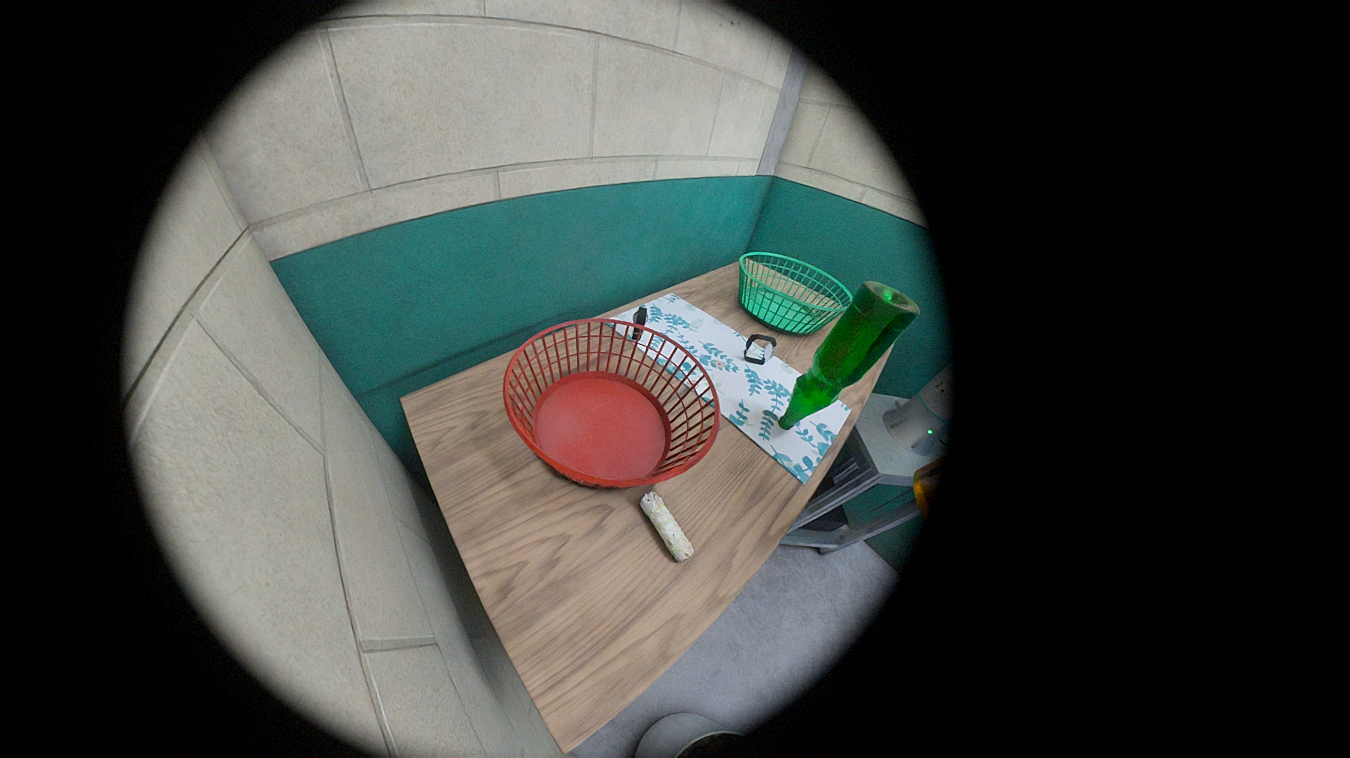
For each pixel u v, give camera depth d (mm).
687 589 326
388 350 527
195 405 136
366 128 309
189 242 169
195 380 142
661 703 711
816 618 816
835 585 881
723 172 713
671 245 790
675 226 748
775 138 738
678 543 345
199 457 125
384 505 422
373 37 249
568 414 529
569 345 671
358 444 438
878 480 559
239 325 217
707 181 703
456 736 212
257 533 144
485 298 576
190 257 167
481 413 538
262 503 162
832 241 790
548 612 318
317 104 265
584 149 482
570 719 238
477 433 507
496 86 351
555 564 358
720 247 946
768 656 762
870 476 564
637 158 550
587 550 369
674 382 582
